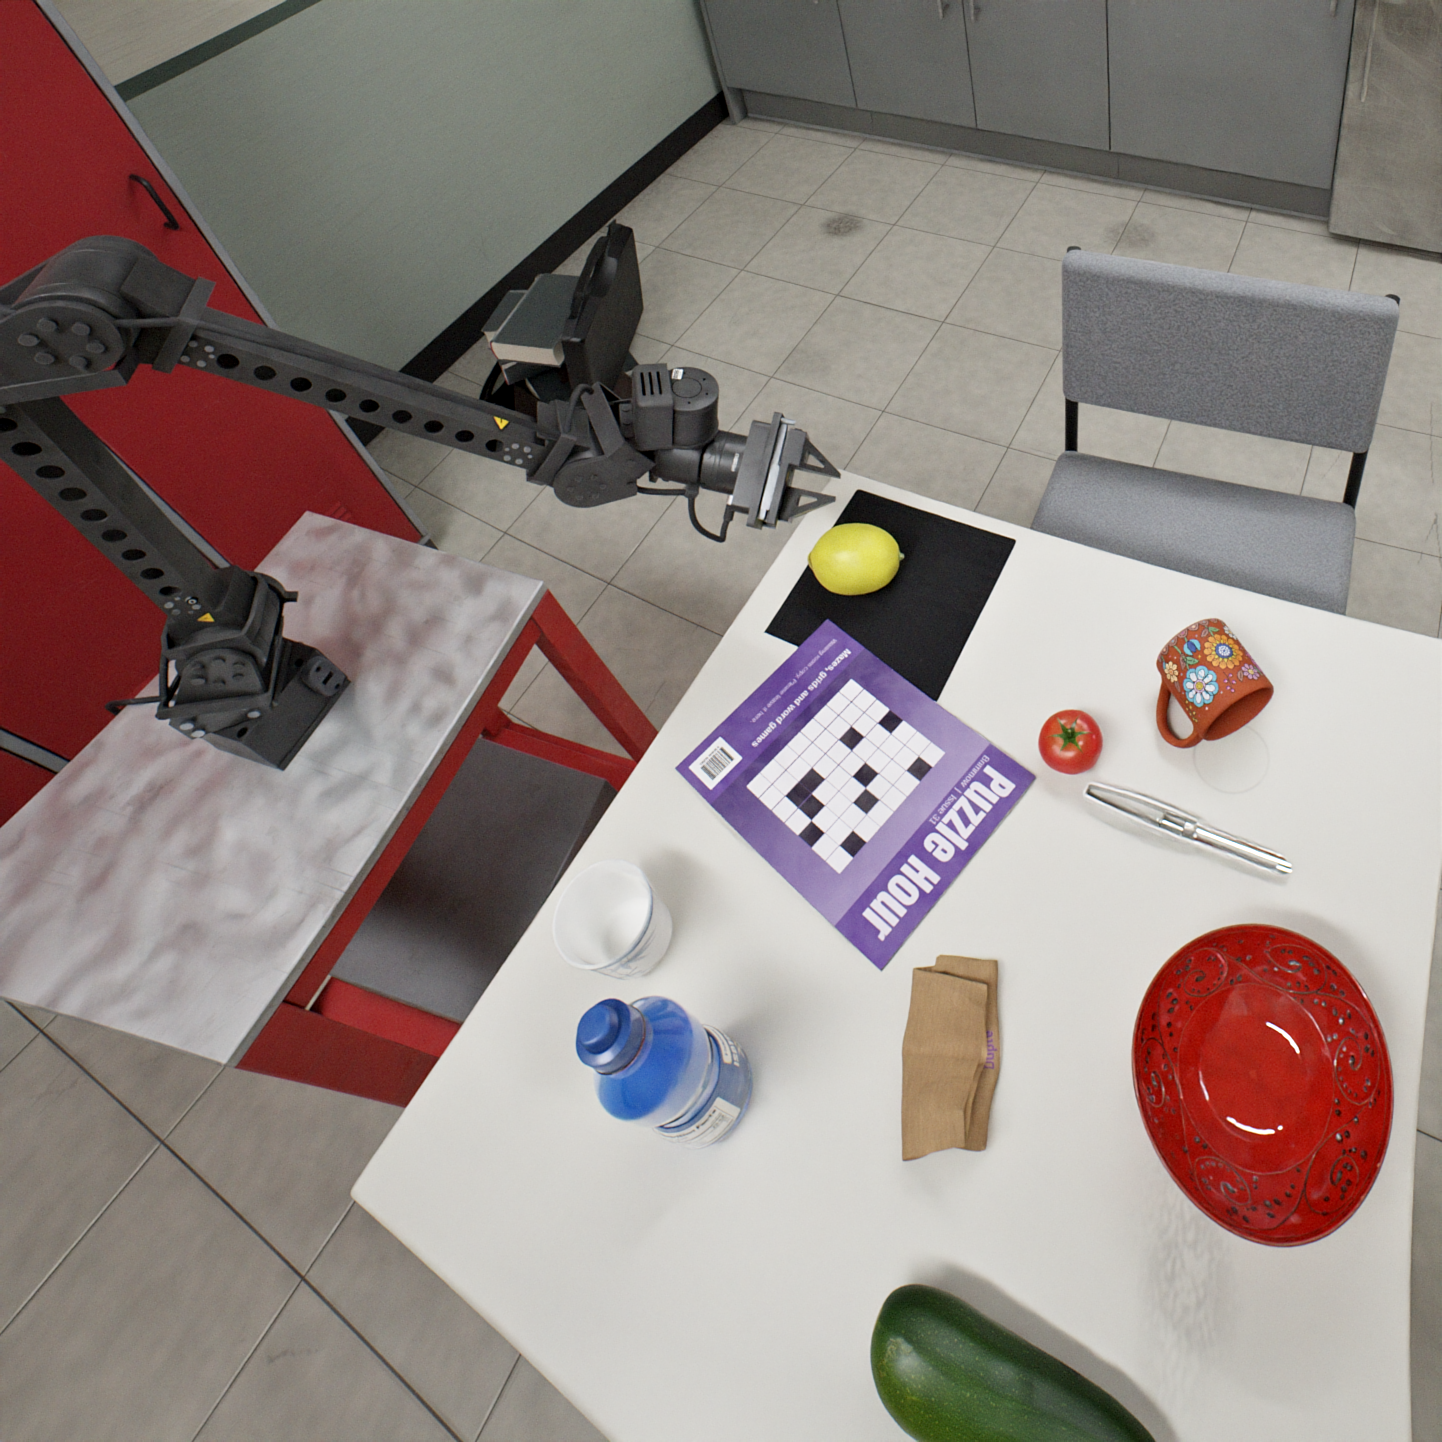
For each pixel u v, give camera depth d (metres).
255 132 1.750
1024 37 2.571
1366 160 2.360
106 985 0.679
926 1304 0.516
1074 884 0.748
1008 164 2.925
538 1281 0.559
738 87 3.081
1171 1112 0.590
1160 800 0.804
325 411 1.561
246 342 0.632
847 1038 0.657
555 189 2.572
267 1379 0.977
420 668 0.891
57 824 0.772
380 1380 0.967
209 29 1.631
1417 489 1.911
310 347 0.673
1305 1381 0.515
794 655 0.927
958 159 2.959
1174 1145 0.568
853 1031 0.661
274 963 0.682
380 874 0.759
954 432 2.104
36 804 0.786
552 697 1.604
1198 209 2.703
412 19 2.055
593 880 0.692
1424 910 0.710
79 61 1.143
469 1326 0.987
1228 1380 0.516
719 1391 0.523
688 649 1.689
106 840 0.759
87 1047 1.201
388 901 1.065
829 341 2.349
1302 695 0.877
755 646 0.942
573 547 1.873
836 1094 0.628
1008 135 2.871
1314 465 1.980
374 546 1.012
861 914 0.727
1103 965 0.695
